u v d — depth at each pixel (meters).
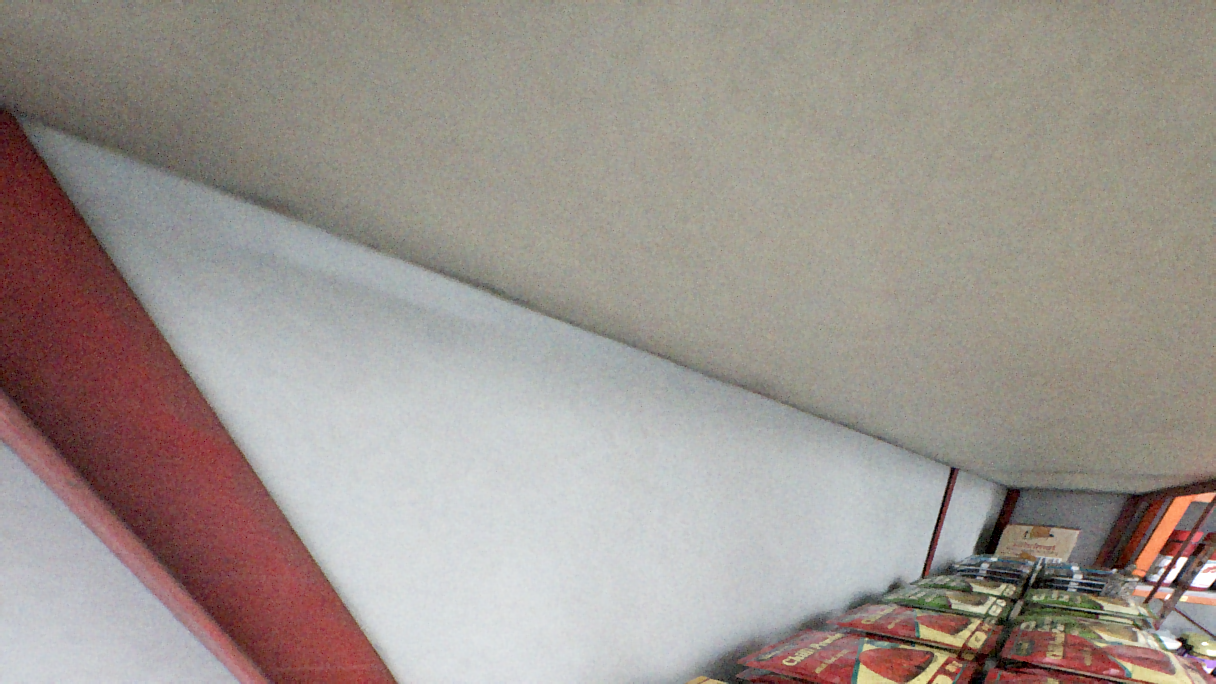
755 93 0.066
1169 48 0.056
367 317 0.130
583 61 0.063
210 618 0.105
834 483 0.414
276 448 0.125
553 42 0.060
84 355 0.094
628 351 0.199
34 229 0.085
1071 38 0.055
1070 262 0.105
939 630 0.396
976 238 0.098
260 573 0.128
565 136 0.077
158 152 0.087
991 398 0.243
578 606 0.231
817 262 0.113
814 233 0.100
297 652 0.141
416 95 0.070
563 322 0.173
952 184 0.082
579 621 0.235
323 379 0.127
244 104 0.074
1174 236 0.093
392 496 0.151
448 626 0.182
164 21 0.061
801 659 0.306
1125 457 0.457
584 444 0.199
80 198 0.091
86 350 0.094
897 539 0.647
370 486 0.145
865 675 0.285
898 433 0.393
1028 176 0.079
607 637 0.256
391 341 0.136
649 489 0.239
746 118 0.071
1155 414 0.256
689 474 0.259
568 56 0.062
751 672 0.331
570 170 0.085
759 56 0.060
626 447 0.218
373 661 0.159
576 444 0.196
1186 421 0.270
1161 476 0.645
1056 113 0.066
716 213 0.095
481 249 0.117
